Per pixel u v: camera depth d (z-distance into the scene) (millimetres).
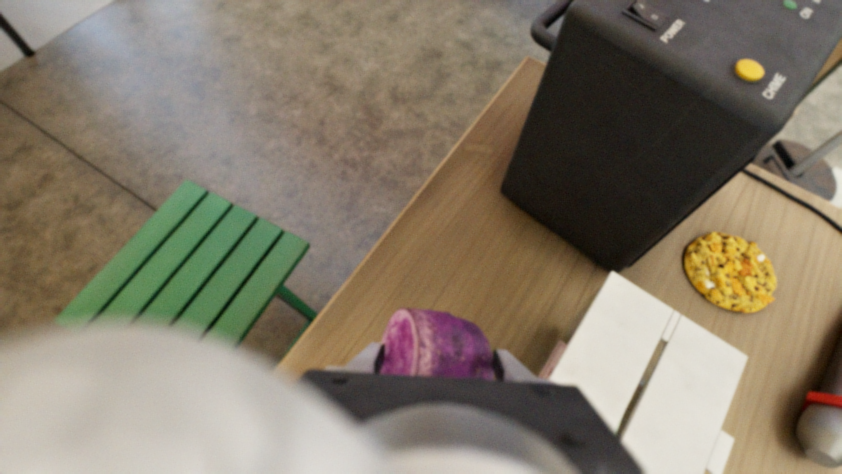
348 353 478
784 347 508
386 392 163
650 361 492
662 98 339
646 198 414
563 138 434
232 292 778
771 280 529
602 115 386
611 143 399
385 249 535
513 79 674
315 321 492
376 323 494
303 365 470
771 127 303
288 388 54
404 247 538
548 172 481
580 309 515
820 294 540
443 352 243
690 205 388
